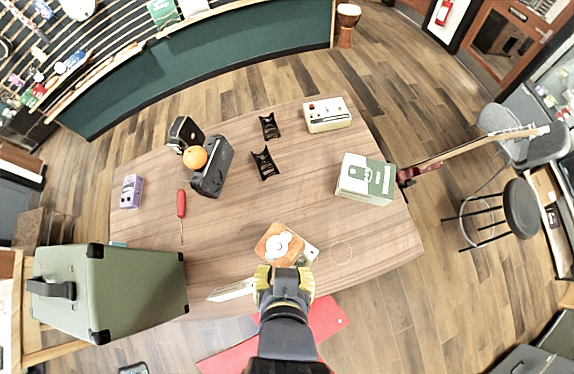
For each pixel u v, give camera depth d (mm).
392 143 1398
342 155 532
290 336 109
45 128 1855
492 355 694
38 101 770
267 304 160
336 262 431
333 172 515
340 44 1866
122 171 568
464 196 1201
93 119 1487
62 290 137
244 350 376
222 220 483
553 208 885
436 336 861
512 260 956
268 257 313
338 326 957
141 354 858
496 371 567
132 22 913
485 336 777
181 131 461
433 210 1187
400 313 961
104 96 1353
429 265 1054
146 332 939
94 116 1465
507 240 1025
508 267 943
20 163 1183
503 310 821
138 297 245
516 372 455
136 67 1309
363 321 968
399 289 1021
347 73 1716
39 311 128
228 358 366
